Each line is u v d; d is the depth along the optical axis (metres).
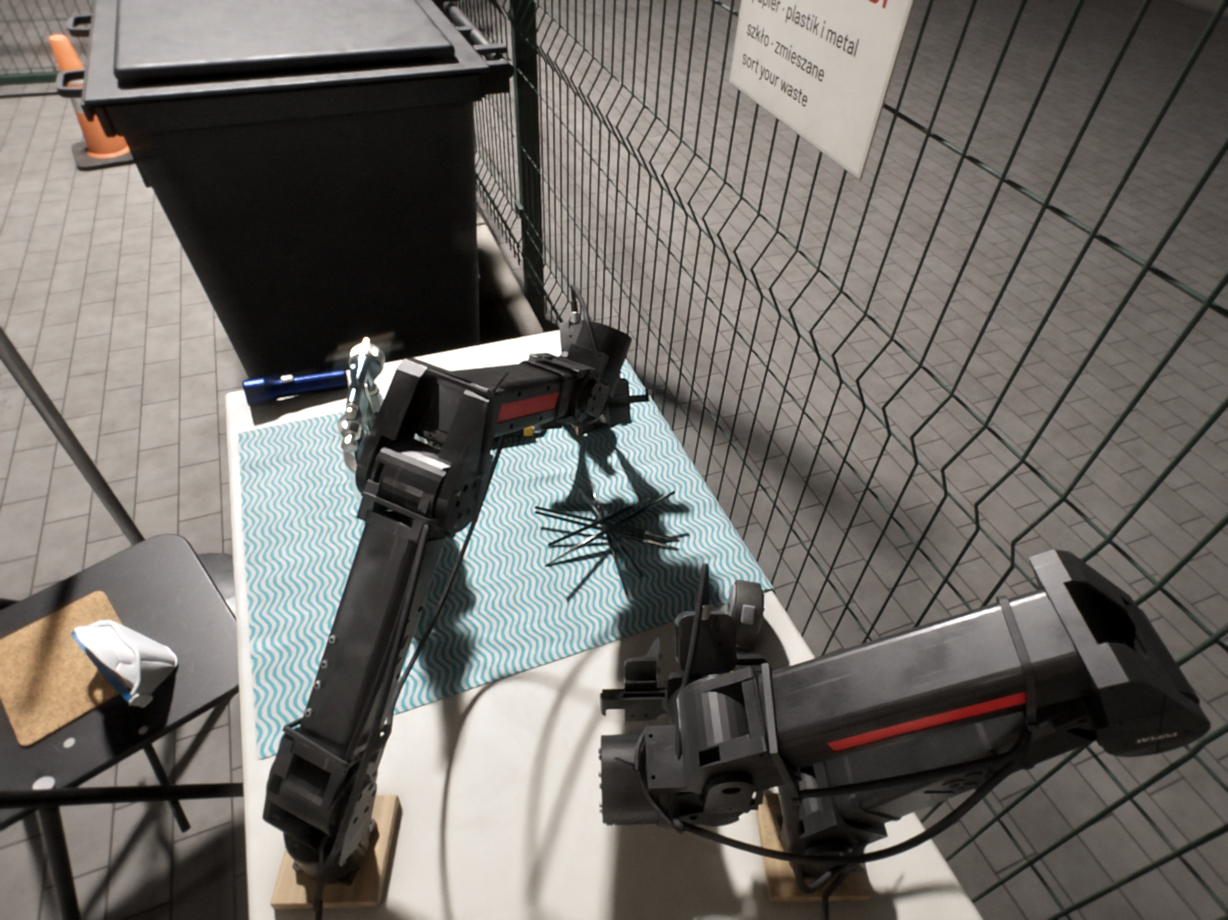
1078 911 1.341
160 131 1.222
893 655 0.454
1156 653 0.436
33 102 3.548
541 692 0.793
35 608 1.150
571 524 0.957
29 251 2.656
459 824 0.696
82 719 1.033
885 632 1.729
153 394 2.167
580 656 0.825
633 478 1.020
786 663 0.833
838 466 2.109
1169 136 4.031
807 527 1.942
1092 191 3.493
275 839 0.679
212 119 1.240
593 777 0.733
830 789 0.484
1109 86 4.567
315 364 1.689
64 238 2.729
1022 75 4.637
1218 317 2.771
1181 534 1.996
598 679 0.807
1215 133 4.093
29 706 1.038
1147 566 1.912
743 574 0.914
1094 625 0.455
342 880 0.638
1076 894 1.360
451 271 1.659
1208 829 1.455
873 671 0.454
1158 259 3.061
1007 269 2.943
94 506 1.866
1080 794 1.488
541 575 0.898
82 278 2.558
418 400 0.595
